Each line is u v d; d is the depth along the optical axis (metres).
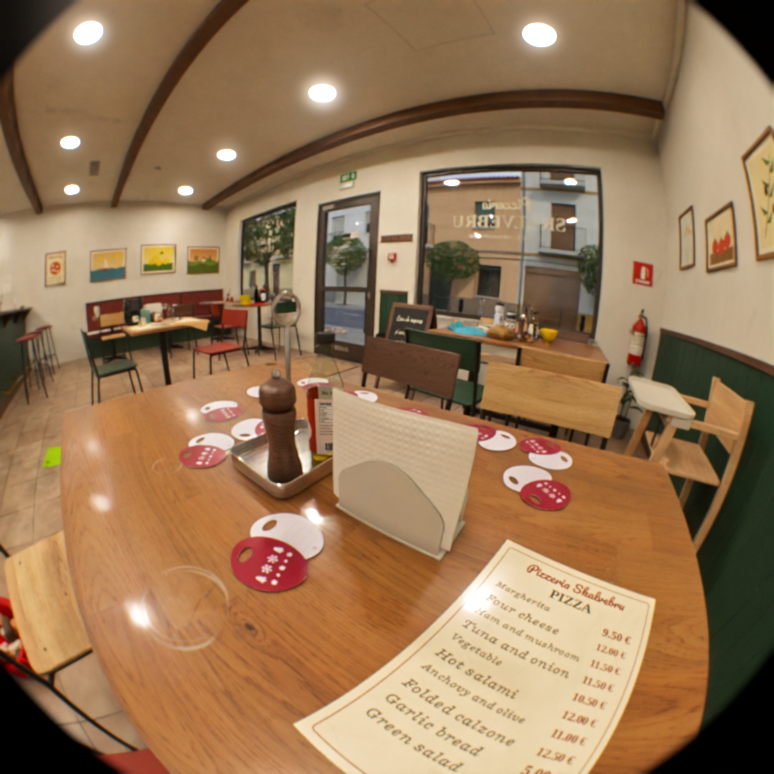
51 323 2.869
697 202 0.930
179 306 3.764
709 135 0.497
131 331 1.680
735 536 0.374
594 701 0.079
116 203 3.203
